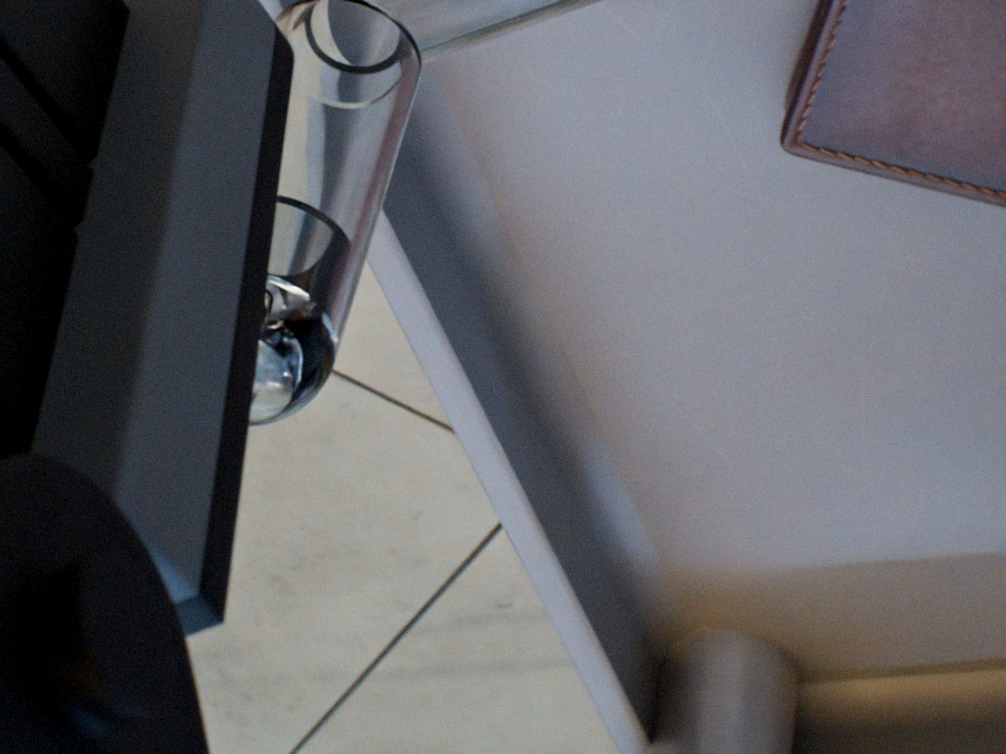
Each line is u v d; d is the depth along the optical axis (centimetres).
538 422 37.4
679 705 40.0
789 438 37.4
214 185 9.4
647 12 32.5
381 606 183.1
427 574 179.4
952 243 34.1
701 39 32.6
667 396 37.4
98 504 7.4
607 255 35.7
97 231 9.0
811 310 35.5
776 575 39.6
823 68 31.2
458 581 179.1
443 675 187.2
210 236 9.1
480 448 35.8
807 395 36.7
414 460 171.1
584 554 38.4
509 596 179.0
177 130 9.3
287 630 187.6
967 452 36.8
